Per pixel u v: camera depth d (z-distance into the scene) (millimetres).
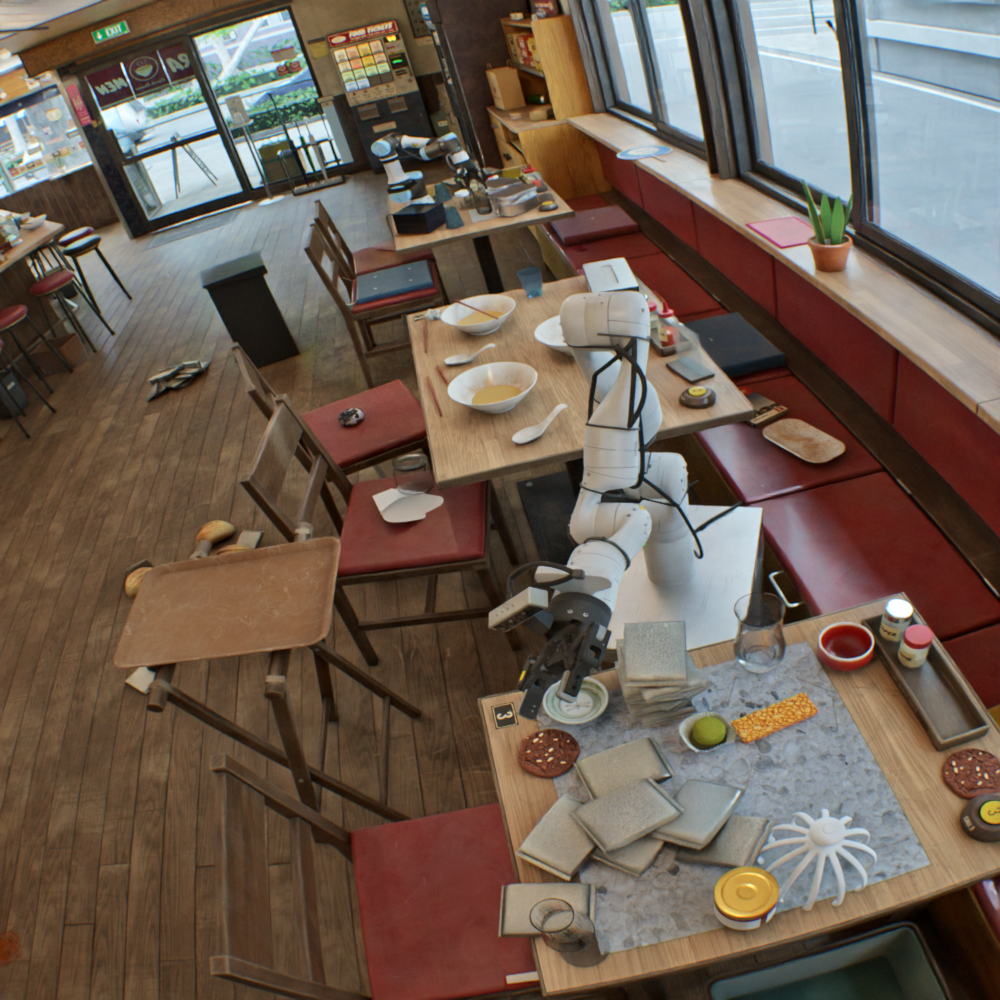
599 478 1072
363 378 3676
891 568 1630
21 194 7887
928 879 860
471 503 2072
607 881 968
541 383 2007
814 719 1103
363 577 1971
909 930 1154
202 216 7352
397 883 1262
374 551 1993
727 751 1094
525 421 1881
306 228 6019
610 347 1042
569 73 3600
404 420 2468
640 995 1366
